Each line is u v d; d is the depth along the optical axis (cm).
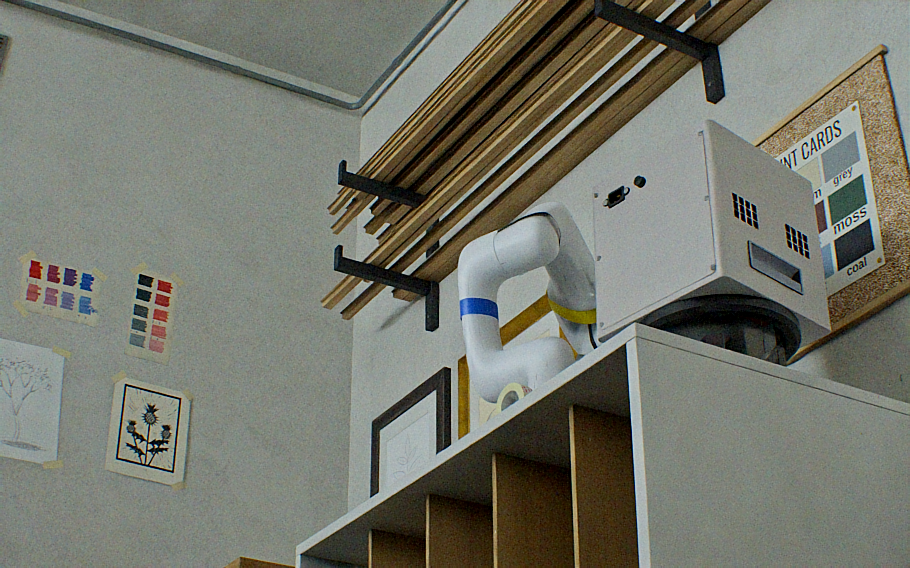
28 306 322.5
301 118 393.0
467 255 221.9
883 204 202.2
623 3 278.6
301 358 358.6
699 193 175.8
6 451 304.0
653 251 179.3
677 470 142.9
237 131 378.9
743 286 170.0
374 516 197.3
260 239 367.7
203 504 325.7
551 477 179.0
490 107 313.6
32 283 325.6
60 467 309.6
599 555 155.4
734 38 249.2
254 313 356.8
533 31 286.9
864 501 156.7
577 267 225.2
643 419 143.4
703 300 171.8
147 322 338.6
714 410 149.5
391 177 335.2
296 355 358.2
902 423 166.7
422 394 321.6
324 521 341.3
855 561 151.6
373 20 376.9
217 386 341.8
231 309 353.6
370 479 334.3
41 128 345.4
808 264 182.3
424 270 327.0
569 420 162.7
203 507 325.4
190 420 333.6
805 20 231.4
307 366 358.5
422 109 316.2
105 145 353.9
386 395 342.8
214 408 338.6
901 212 198.3
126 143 357.7
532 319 285.8
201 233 358.5
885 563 154.2
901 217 198.1
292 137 388.3
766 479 149.4
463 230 313.6
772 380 156.7
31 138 342.6
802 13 232.5
